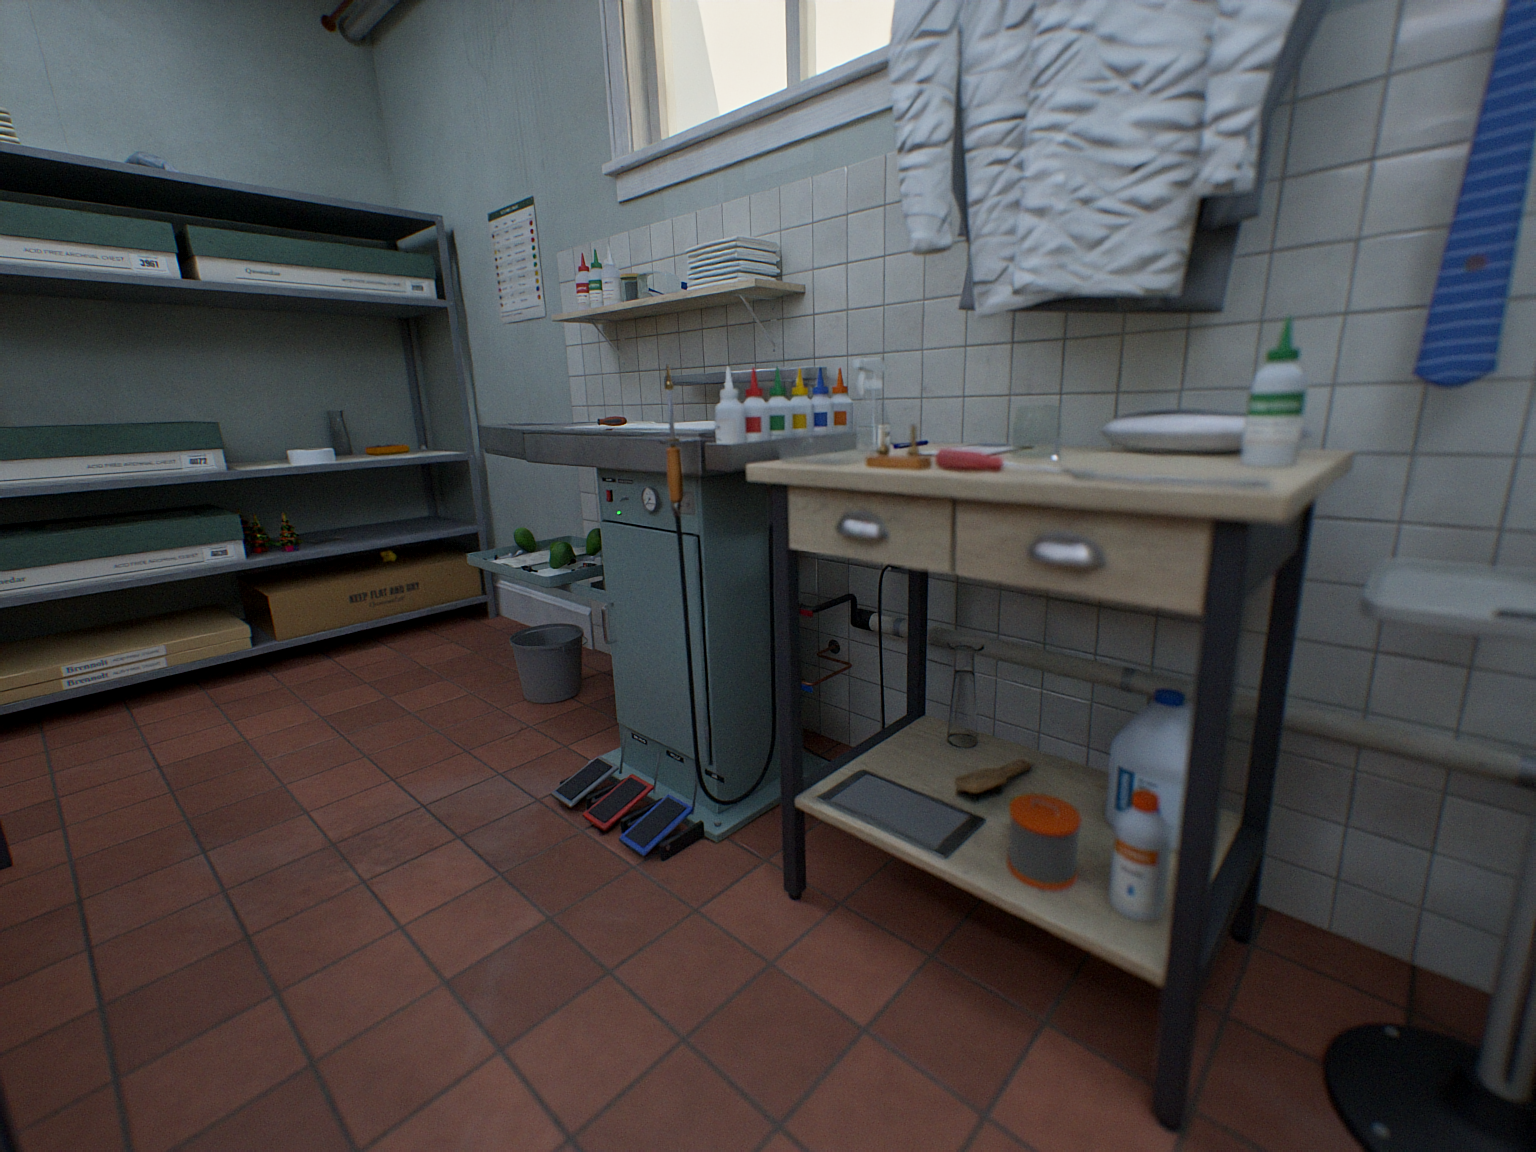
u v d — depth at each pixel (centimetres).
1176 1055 98.5
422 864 164.7
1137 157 108.0
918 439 175.6
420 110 312.7
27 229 225.7
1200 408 134.0
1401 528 118.4
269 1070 116.0
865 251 175.7
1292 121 118.1
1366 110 112.2
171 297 272.5
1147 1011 120.6
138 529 252.9
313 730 235.2
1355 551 122.9
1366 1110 102.1
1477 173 100.2
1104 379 144.2
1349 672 126.7
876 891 150.3
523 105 261.1
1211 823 89.4
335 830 179.4
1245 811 129.1
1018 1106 105.6
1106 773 147.5
